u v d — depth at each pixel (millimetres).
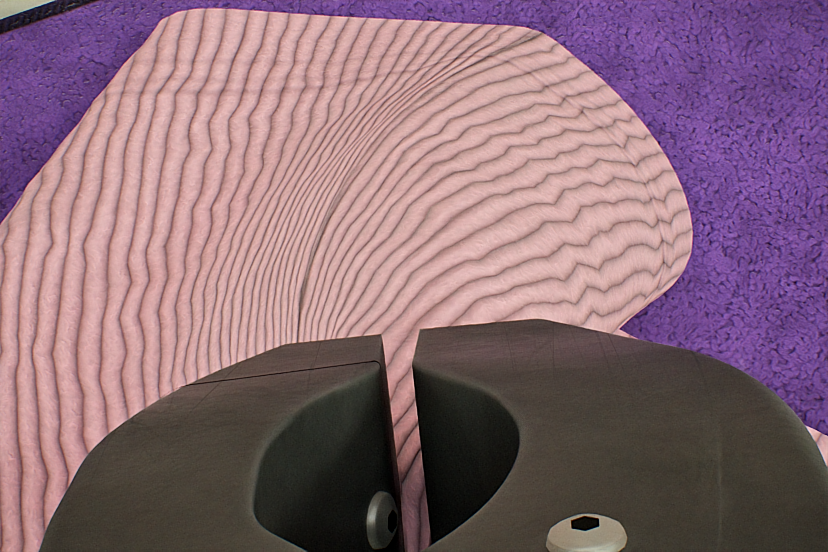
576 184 290
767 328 344
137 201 335
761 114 362
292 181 321
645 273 301
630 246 294
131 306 324
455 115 297
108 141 343
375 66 344
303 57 355
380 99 327
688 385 170
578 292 265
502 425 173
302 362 202
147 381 317
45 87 368
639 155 323
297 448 176
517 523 146
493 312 245
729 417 161
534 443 160
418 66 336
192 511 154
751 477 149
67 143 344
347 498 187
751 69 366
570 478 152
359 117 324
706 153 359
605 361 183
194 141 343
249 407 179
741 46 368
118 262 329
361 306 252
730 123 362
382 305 249
